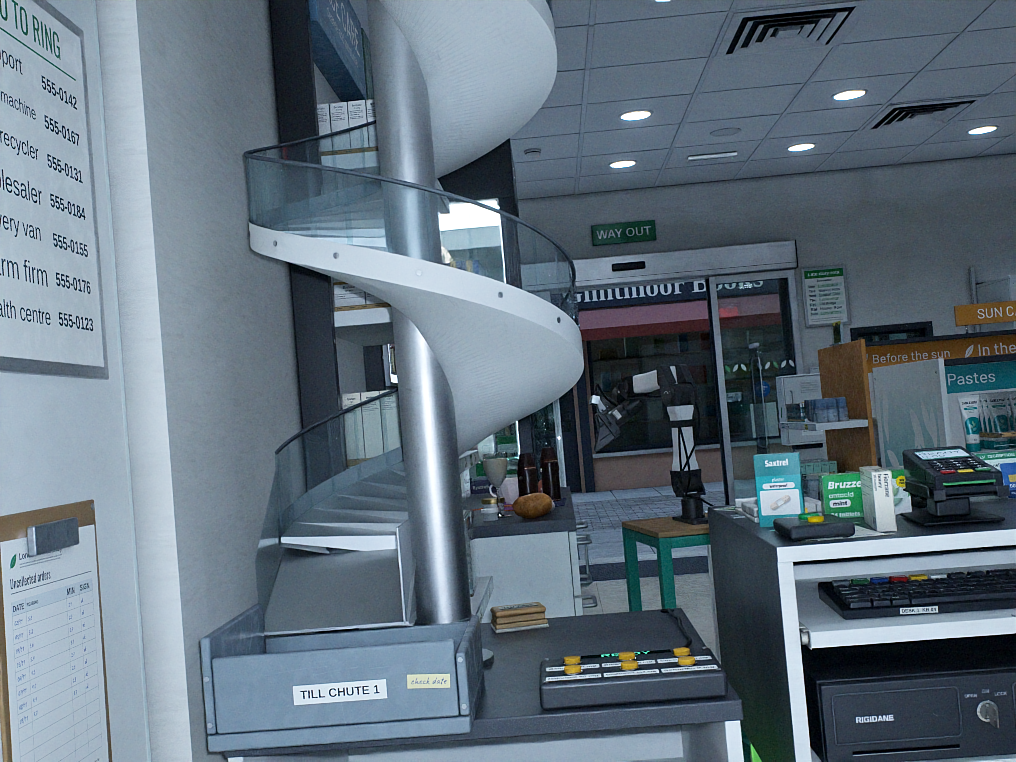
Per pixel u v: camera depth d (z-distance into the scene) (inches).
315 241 56.94
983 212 333.04
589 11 184.88
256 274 73.89
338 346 94.04
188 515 56.49
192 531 56.89
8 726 40.40
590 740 75.45
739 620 64.77
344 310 86.15
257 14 80.49
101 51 55.28
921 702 50.84
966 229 333.11
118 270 54.92
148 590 54.38
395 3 62.13
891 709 50.89
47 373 45.64
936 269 333.15
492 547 106.41
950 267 332.99
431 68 64.62
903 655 55.22
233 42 73.17
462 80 65.08
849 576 66.03
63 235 48.27
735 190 336.48
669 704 51.95
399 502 66.95
